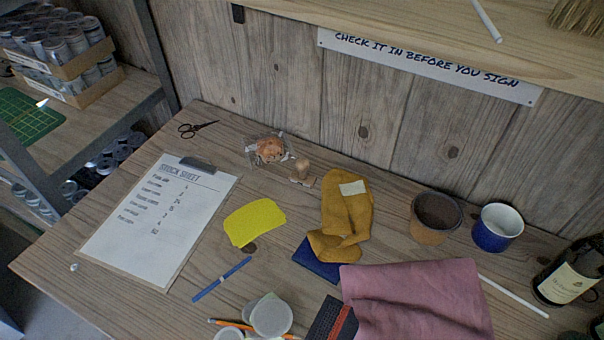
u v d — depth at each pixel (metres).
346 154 0.983
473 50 0.444
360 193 0.875
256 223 0.829
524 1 0.517
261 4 0.544
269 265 0.769
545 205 0.791
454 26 0.475
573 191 0.737
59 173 0.891
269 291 0.733
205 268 0.765
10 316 1.556
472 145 0.777
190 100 1.159
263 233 0.817
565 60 0.427
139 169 0.936
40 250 0.793
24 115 0.995
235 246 0.797
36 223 1.235
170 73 1.114
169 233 0.812
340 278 0.743
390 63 0.738
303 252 0.772
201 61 1.009
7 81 1.105
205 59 0.996
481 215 0.758
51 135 0.958
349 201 0.863
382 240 0.804
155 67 1.130
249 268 0.764
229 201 0.872
